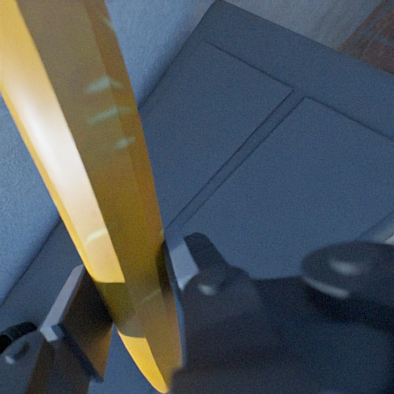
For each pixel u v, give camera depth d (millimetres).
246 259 226
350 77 192
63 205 62
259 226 221
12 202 312
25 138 57
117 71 52
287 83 213
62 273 347
